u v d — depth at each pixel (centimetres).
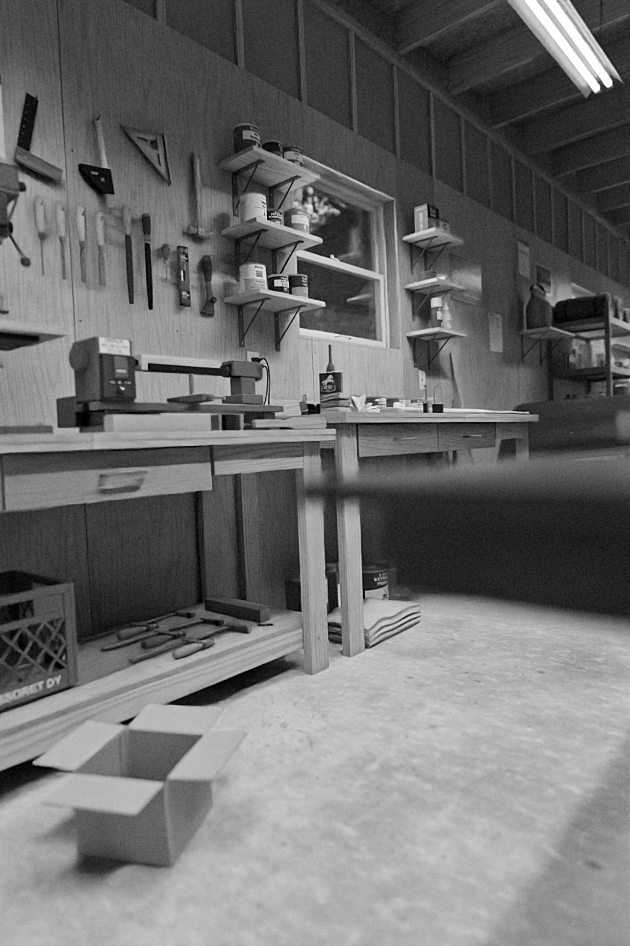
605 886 106.4
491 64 382.1
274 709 183.7
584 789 135.8
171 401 193.2
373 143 338.4
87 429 173.6
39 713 145.3
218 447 179.0
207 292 247.4
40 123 200.1
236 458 184.2
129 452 157.1
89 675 168.9
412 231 367.8
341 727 170.6
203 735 134.0
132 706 161.8
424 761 150.7
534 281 506.9
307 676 209.0
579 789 135.8
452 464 47.5
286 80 289.4
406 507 30.9
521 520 31.7
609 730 162.1
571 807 129.4
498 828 123.6
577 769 144.0
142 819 116.3
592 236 625.1
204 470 175.2
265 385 276.2
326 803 134.8
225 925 101.4
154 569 232.3
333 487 34.1
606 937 11.5
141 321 228.4
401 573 36.8
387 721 172.5
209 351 252.4
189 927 101.3
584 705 177.6
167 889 110.3
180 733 135.3
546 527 30.8
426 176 380.1
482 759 150.4
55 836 126.9
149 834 116.2
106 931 101.1
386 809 131.7
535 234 509.1
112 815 117.9
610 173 563.3
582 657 215.5
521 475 31.6
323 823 127.7
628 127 496.6
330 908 104.2
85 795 111.6
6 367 192.0
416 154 374.9
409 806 132.4
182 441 163.7
